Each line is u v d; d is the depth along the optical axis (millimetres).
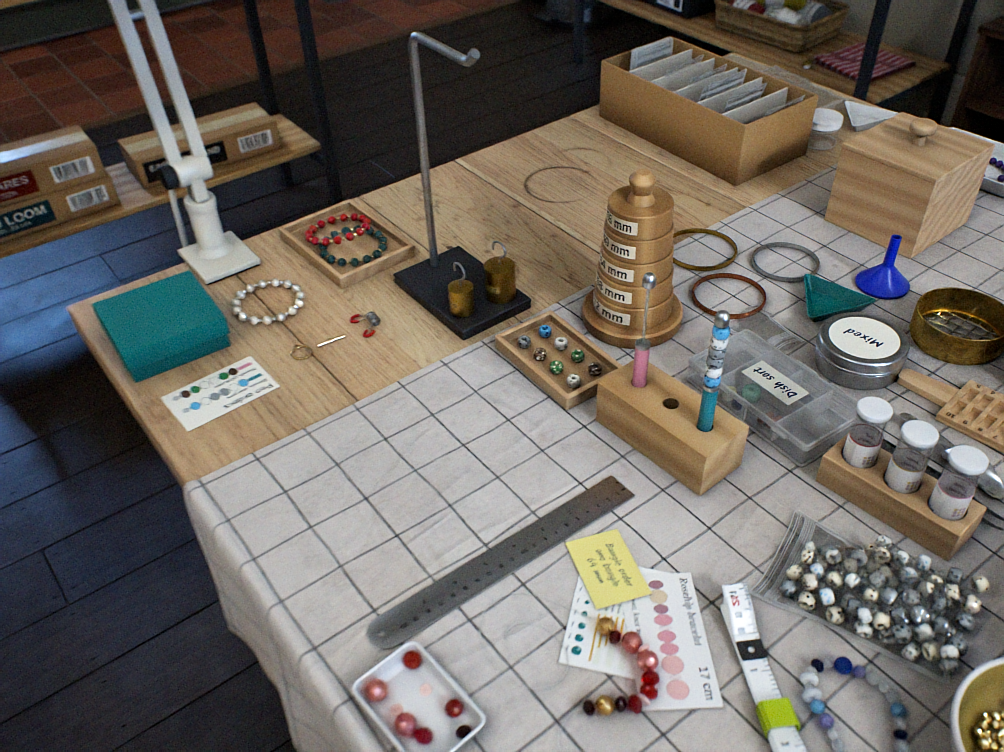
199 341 802
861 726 535
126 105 3006
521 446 716
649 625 588
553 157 1078
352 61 3232
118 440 1815
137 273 2261
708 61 1107
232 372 798
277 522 666
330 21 3532
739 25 2699
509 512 665
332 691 562
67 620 1500
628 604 601
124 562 1585
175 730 1349
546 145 1102
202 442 734
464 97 2978
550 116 2851
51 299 2188
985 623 584
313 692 573
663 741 531
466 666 572
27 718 1373
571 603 604
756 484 678
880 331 761
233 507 678
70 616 1506
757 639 573
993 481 670
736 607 579
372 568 631
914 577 589
